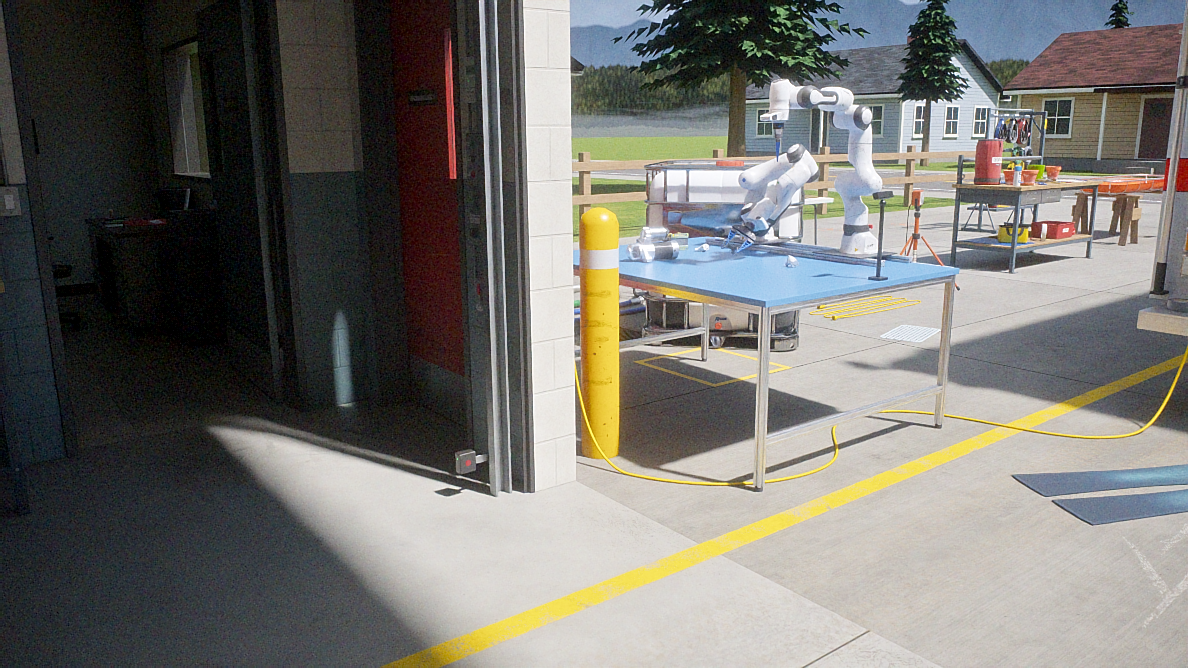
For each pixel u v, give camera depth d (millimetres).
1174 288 4470
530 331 3360
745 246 4347
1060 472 3655
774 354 5655
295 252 4378
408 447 4023
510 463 3473
